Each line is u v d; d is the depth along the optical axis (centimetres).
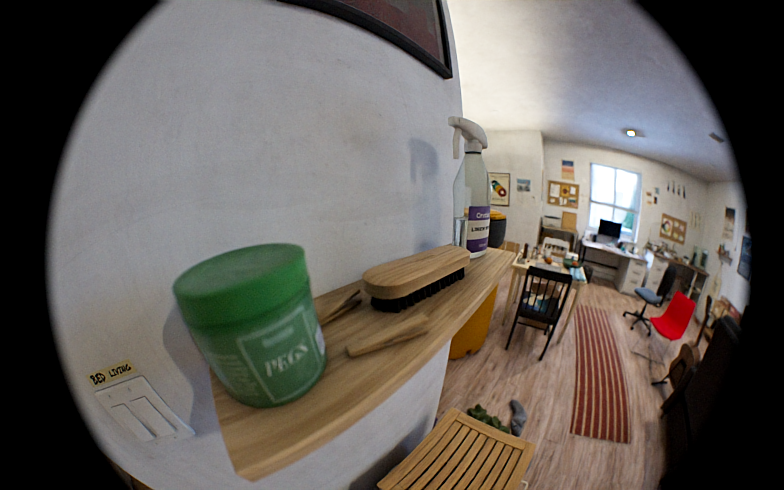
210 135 10.7
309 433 8.0
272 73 12.4
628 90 51.9
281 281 9.0
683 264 100.0
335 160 21.7
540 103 166.3
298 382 10.1
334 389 11.4
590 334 156.4
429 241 40.3
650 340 103.2
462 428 55.6
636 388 67.5
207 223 12.9
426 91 30.0
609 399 76.5
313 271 23.0
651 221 175.1
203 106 8.9
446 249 28.3
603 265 274.8
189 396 11.2
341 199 23.7
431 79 30.1
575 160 271.2
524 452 39.5
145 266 8.2
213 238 13.7
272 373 8.7
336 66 17.1
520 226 345.5
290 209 19.2
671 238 138.2
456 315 19.6
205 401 12.8
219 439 13.1
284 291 9.2
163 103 5.3
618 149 191.1
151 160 6.7
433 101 32.1
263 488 16.9
